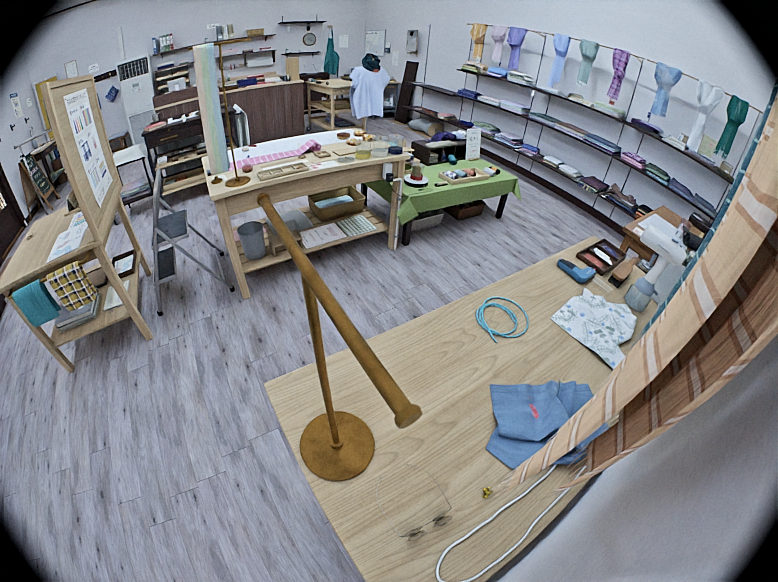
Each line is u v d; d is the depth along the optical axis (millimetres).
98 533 785
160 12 3135
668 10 1419
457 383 664
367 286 2060
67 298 1050
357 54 5709
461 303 844
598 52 2289
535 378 679
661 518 197
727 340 131
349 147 1913
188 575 791
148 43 3399
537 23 2665
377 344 728
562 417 549
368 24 5186
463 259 2349
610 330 796
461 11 3411
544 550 384
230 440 1257
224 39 4009
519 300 869
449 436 575
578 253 1052
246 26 4195
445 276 2187
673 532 160
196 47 934
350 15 4989
